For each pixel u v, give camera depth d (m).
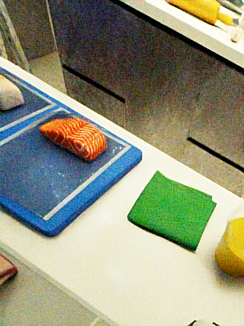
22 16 1.811
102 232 0.328
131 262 0.317
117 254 0.318
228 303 0.321
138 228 0.344
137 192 0.374
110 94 1.352
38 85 0.438
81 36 1.172
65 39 1.226
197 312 0.305
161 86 1.159
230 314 0.314
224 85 1.019
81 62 1.280
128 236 0.334
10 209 0.297
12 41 0.974
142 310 0.291
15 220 0.308
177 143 1.363
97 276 0.298
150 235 0.343
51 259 0.295
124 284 0.301
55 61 2.108
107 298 0.288
